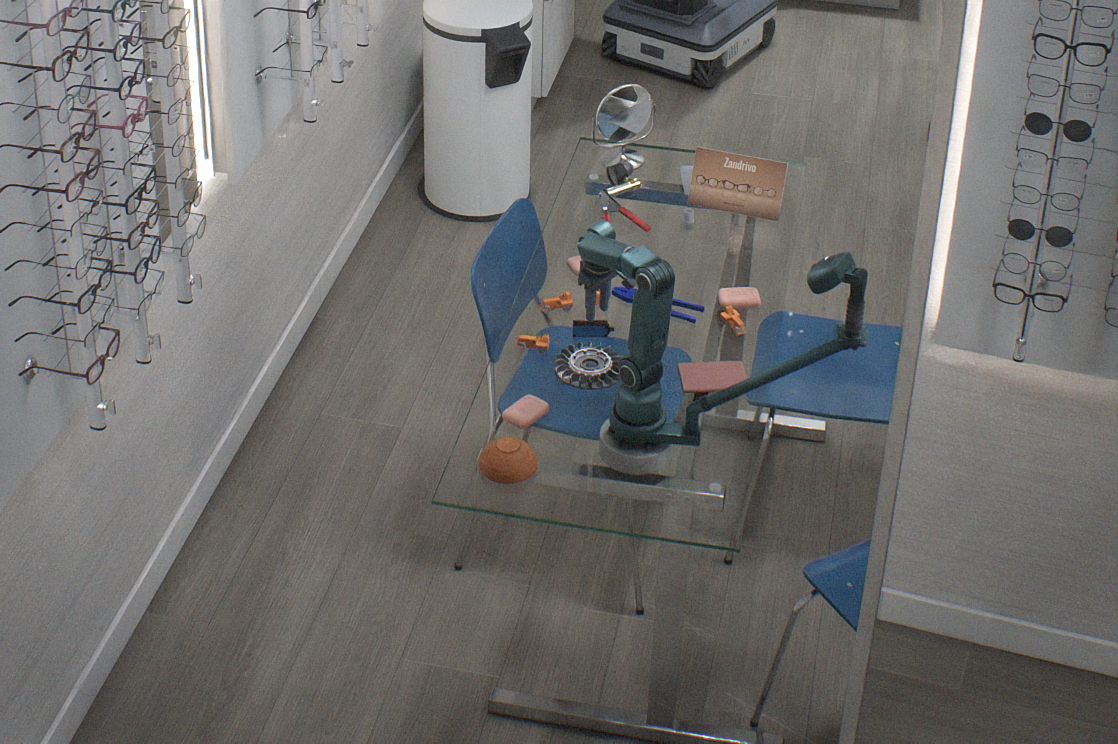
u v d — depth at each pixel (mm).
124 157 3229
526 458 3462
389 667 3961
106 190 3283
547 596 4179
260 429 4751
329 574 4241
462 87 5542
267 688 3894
